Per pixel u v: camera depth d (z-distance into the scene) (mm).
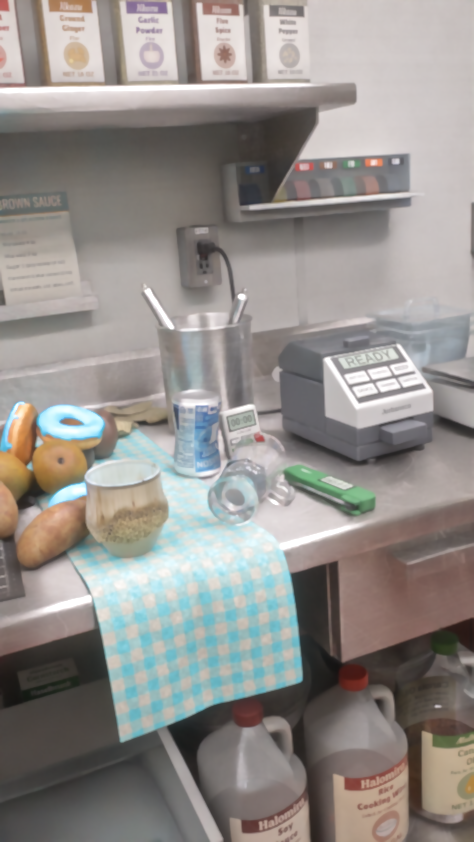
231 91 1219
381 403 1115
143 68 1223
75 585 830
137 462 914
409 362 1183
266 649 870
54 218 1433
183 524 951
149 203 1510
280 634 874
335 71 1608
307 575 1034
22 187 1408
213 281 1543
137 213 1504
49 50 1162
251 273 1631
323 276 1703
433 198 1776
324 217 1672
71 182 1441
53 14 1151
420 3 1654
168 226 1535
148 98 1169
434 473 1071
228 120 1450
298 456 1177
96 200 1467
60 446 1038
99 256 1493
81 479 1048
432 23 1676
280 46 1306
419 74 1690
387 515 949
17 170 1398
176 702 834
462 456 1128
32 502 1060
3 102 1088
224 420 1175
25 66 1365
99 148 1448
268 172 1511
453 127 1756
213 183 1554
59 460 1029
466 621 2122
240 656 861
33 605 795
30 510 1043
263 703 1576
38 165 1411
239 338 1275
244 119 1453
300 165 1535
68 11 1159
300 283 1682
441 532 1014
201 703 853
